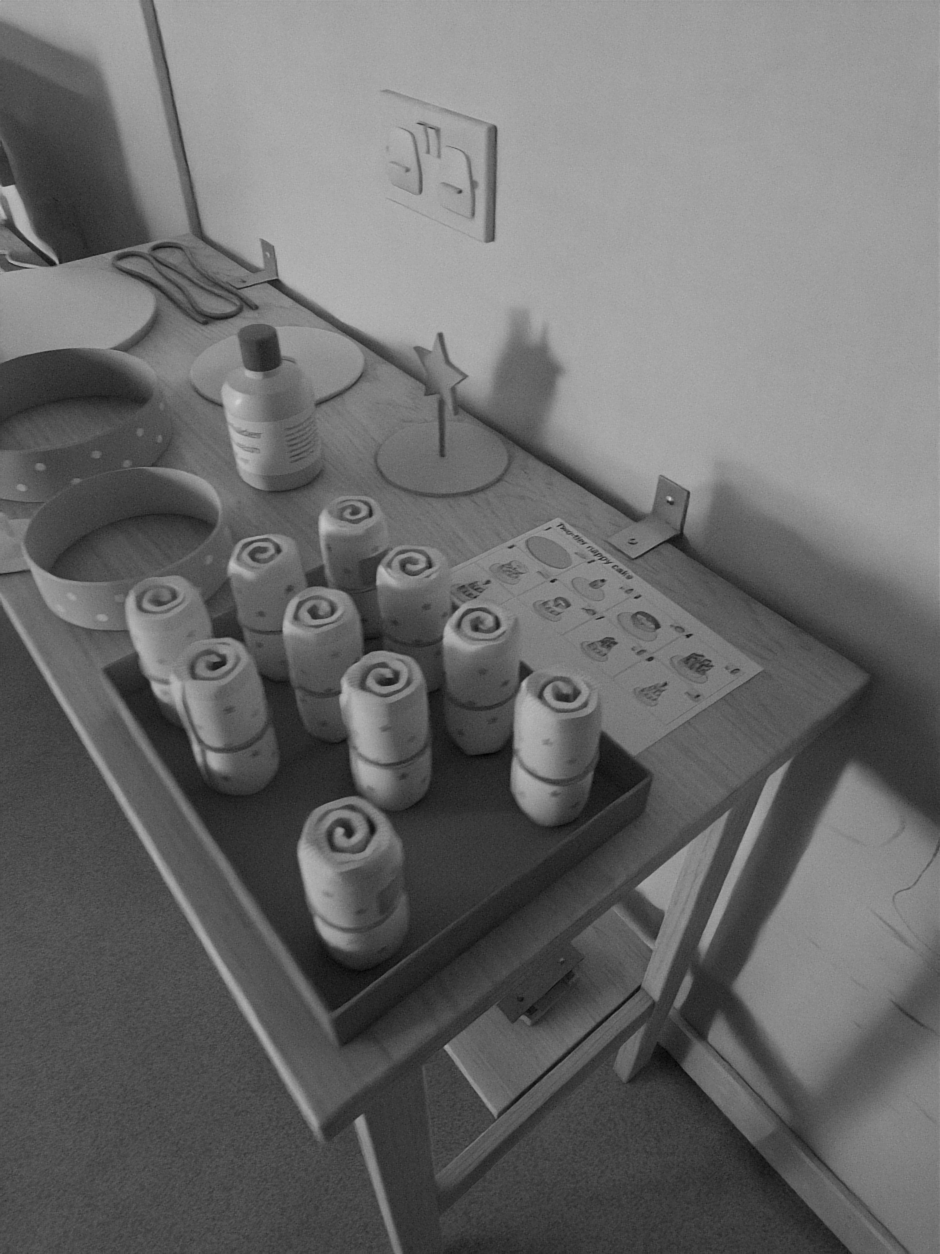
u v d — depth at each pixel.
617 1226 0.965
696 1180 0.997
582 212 0.609
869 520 0.534
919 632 0.541
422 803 0.487
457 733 0.498
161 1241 0.954
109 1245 0.952
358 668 0.433
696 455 0.625
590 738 0.422
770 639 0.587
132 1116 1.045
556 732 0.412
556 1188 0.992
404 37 0.675
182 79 1.005
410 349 0.870
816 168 0.464
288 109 0.853
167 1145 1.023
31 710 1.514
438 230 0.748
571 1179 0.998
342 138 0.802
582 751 0.425
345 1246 0.951
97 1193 0.987
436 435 0.770
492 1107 0.819
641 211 0.568
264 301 0.987
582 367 0.680
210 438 0.773
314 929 0.432
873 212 0.450
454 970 0.420
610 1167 1.007
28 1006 1.141
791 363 0.529
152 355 0.890
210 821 0.478
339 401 0.821
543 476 0.730
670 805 0.490
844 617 0.582
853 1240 0.930
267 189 0.960
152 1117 1.045
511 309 0.717
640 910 1.015
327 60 0.767
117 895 1.257
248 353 0.647
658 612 0.606
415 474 0.725
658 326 0.600
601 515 0.690
